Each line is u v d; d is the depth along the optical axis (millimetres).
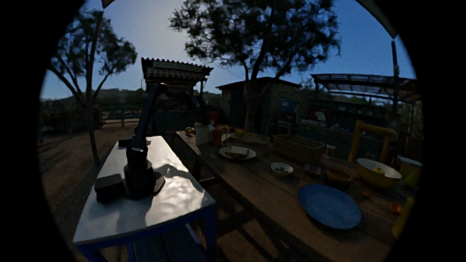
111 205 275
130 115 10114
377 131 773
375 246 115
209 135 974
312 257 171
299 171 532
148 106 446
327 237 190
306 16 1981
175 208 346
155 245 379
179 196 406
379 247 108
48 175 747
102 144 2562
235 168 546
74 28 1531
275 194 372
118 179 342
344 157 1663
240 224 1033
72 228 442
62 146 1800
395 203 181
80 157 1603
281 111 3003
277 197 356
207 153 703
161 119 5006
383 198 247
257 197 358
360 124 929
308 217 262
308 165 538
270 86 4076
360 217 195
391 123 1095
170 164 642
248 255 720
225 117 8936
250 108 4050
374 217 191
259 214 309
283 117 6447
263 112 5799
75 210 612
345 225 195
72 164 1284
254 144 958
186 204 373
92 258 136
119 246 555
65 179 894
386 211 189
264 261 663
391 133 667
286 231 234
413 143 2037
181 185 473
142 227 246
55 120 2769
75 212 593
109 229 197
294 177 479
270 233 922
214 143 874
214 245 461
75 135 2963
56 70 1827
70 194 739
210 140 988
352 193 326
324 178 428
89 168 1377
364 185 358
